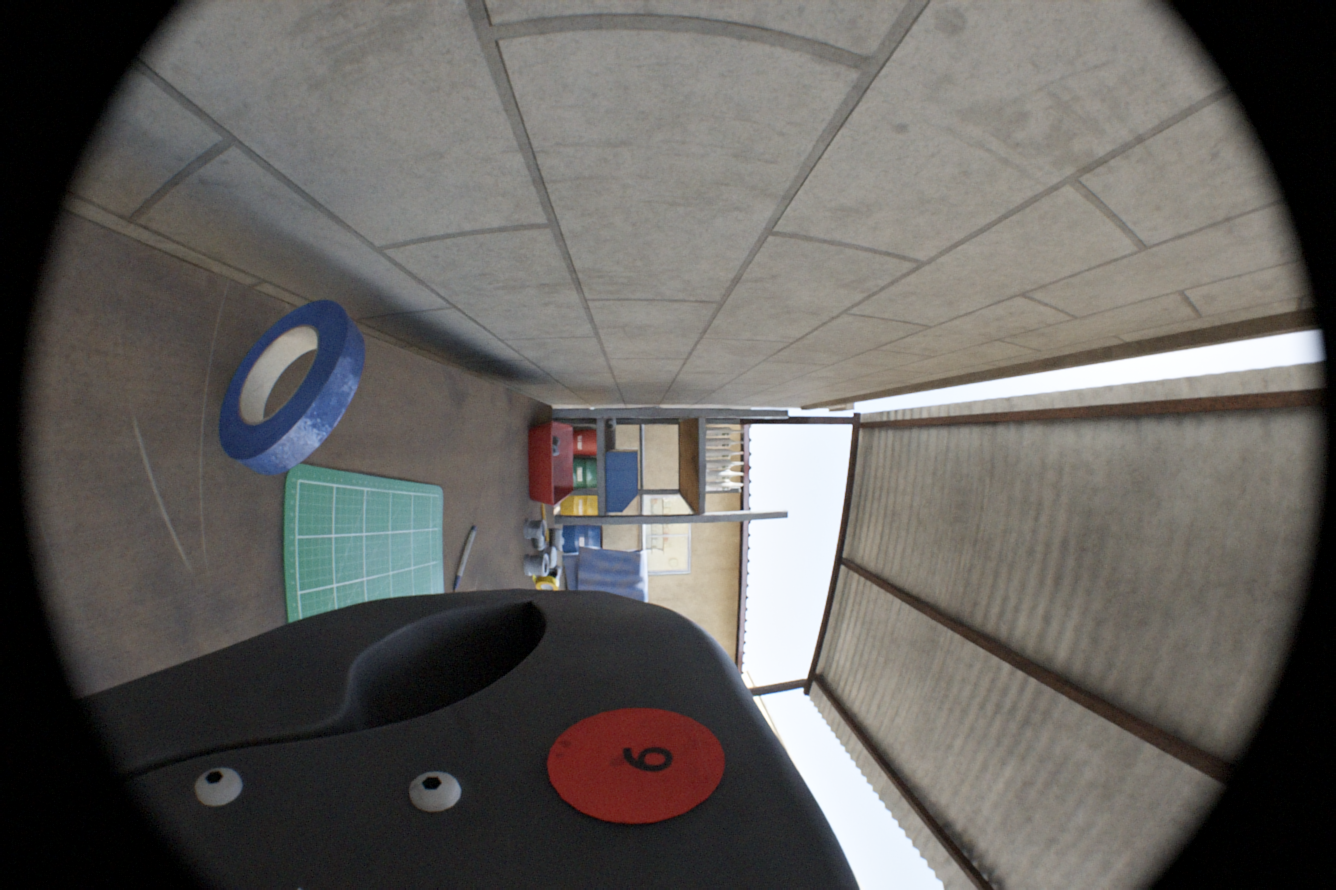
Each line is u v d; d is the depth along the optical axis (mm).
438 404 495
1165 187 86
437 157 190
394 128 149
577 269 411
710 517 1419
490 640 57
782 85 151
